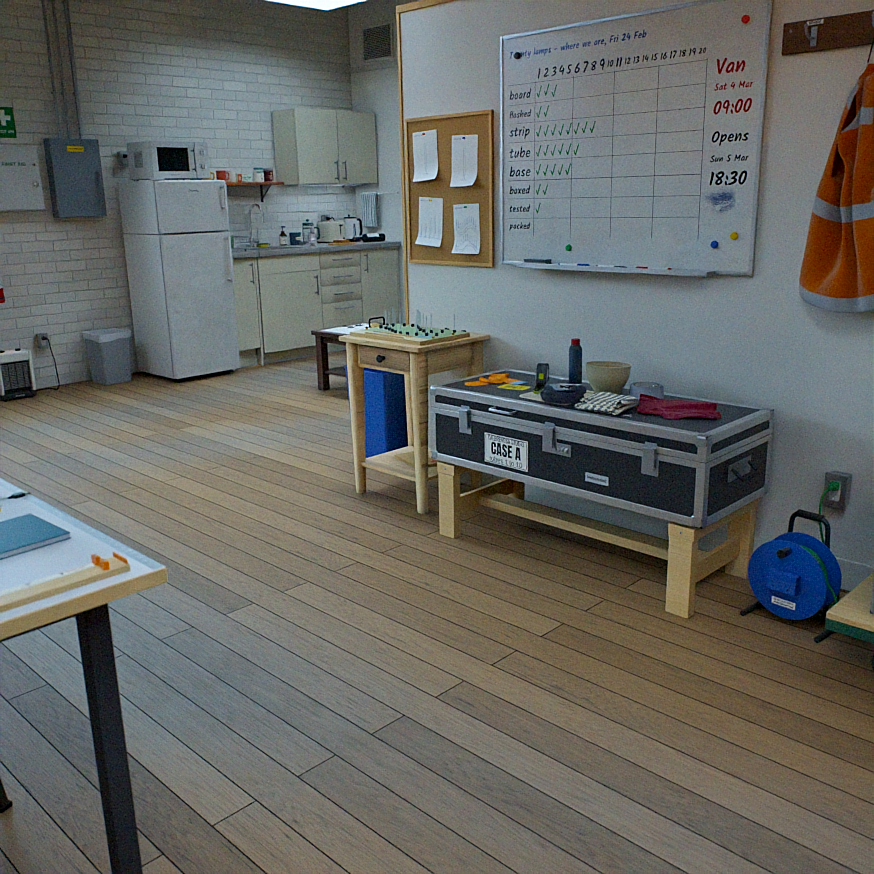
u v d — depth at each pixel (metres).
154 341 6.634
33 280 6.345
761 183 2.886
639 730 2.215
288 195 7.762
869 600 2.438
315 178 7.523
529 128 3.470
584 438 2.919
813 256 2.748
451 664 2.547
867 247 2.572
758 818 1.896
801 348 2.904
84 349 6.697
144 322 6.683
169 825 1.917
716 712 2.284
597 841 1.840
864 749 2.120
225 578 3.162
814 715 2.261
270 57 7.402
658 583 3.040
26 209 6.106
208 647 2.677
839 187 2.665
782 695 2.353
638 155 3.163
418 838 1.861
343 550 3.388
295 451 4.728
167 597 3.021
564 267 3.407
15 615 1.240
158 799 2.002
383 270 7.926
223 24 7.051
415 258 4.060
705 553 2.903
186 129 6.979
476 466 3.293
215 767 2.110
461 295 3.921
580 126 3.307
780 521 3.078
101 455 4.738
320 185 7.734
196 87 6.979
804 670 2.472
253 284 6.984
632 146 3.173
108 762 1.456
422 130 3.869
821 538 2.809
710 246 3.041
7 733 2.265
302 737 2.219
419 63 3.819
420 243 3.990
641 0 3.049
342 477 4.270
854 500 2.883
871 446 2.810
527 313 3.680
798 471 2.996
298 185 7.565
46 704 2.392
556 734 2.207
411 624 2.790
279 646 2.673
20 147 6.010
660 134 3.087
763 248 2.925
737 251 2.978
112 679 1.435
